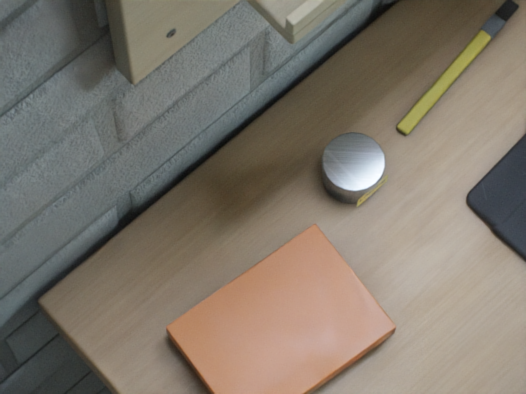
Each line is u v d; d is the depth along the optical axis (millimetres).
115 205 1085
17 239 989
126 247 1101
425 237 1108
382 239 1107
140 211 1125
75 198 1007
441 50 1159
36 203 965
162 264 1097
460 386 1071
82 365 1332
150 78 944
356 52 1157
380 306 1058
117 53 858
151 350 1076
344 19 1137
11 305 1074
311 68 1163
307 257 1069
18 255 1010
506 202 1111
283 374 1041
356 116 1139
